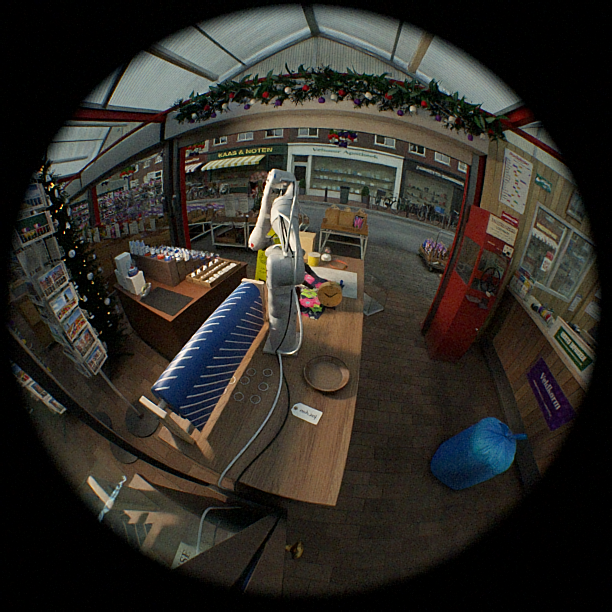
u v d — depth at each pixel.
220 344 0.540
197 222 4.121
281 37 0.715
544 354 0.811
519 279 1.314
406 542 0.496
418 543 0.469
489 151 0.924
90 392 1.082
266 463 0.412
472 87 0.519
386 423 1.331
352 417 0.540
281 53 0.918
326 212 3.193
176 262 1.419
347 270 1.326
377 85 0.688
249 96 0.926
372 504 0.791
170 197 2.009
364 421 1.358
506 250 1.063
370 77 0.618
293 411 0.552
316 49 0.845
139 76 0.534
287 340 0.699
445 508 0.624
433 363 1.822
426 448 1.093
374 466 1.040
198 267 1.589
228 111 1.202
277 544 0.094
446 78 0.607
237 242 3.810
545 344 0.823
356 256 3.973
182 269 1.503
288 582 0.348
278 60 0.981
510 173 0.928
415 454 1.069
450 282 1.710
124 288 1.400
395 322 2.359
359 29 0.530
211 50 0.641
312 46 0.830
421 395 1.519
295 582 0.350
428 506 0.681
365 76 0.651
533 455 0.544
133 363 1.532
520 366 1.101
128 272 1.253
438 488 0.779
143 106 0.875
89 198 2.309
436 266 3.636
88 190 2.195
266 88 0.829
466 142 0.887
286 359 0.717
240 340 0.649
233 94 0.846
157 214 3.651
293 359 0.720
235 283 1.767
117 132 1.558
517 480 0.556
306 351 0.754
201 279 1.494
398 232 6.230
